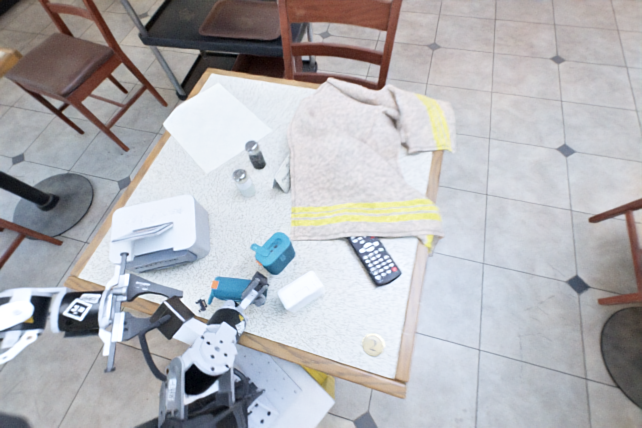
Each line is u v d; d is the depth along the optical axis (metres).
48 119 1.917
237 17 1.408
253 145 0.643
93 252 0.649
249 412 0.697
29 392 1.208
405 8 2.196
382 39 2.055
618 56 1.834
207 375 0.326
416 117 0.718
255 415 0.713
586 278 1.264
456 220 1.420
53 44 1.461
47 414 1.169
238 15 1.414
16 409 1.183
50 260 1.467
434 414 1.087
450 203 1.463
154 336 1.274
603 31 1.944
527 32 1.989
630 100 1.675
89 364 1.240
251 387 0.710
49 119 1.916
